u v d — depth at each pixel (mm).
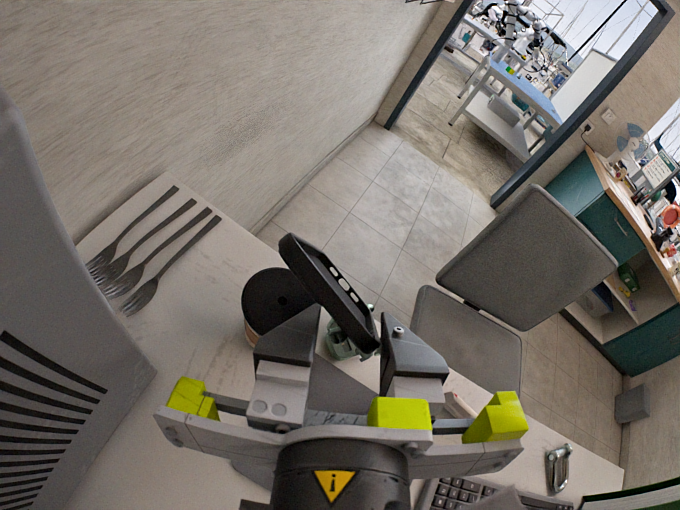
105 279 340
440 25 1559
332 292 164
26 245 71
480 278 858
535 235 704
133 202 420
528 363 1564
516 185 2039
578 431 1436
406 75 1894
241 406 128
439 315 887
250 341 371
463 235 1911
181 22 295
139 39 258
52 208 78
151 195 440
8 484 72
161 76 337
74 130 256
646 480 1058
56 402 122
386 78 1672
